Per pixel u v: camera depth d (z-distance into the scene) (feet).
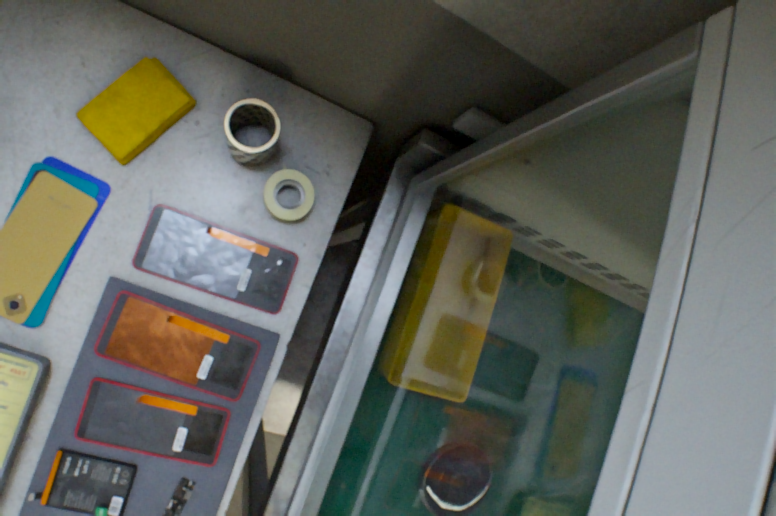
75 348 1.280
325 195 1.571
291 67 1.449
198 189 1.426
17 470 1.205
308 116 1.562
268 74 1.519
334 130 1.592
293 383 3.525
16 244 1.222
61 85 1.293
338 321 1.558
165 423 1.329
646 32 0.782
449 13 0.940
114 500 1.259
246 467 2.530
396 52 1.160
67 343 1.273
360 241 1.685
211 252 1.426
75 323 1.283
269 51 1.391
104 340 1.281
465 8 0.908
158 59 1.361
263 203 1.497
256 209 1.488
